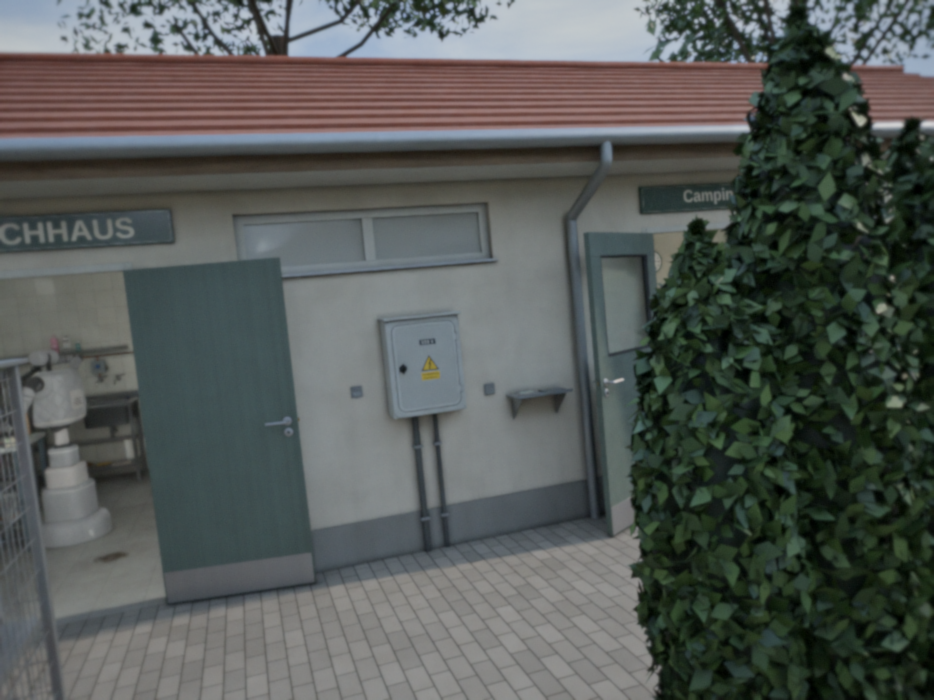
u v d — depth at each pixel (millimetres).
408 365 4566
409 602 4009
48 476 5811
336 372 4600
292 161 3973
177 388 4214
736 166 5332
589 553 4491
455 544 4892
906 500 2084
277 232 4532
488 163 4336
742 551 1969
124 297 8354
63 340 8079
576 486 5169
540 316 5034
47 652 2157
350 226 4675
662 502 2059
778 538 1996
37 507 2185
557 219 5042
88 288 8231
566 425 5138
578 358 5079
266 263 4240
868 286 2047
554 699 2920
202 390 4235
